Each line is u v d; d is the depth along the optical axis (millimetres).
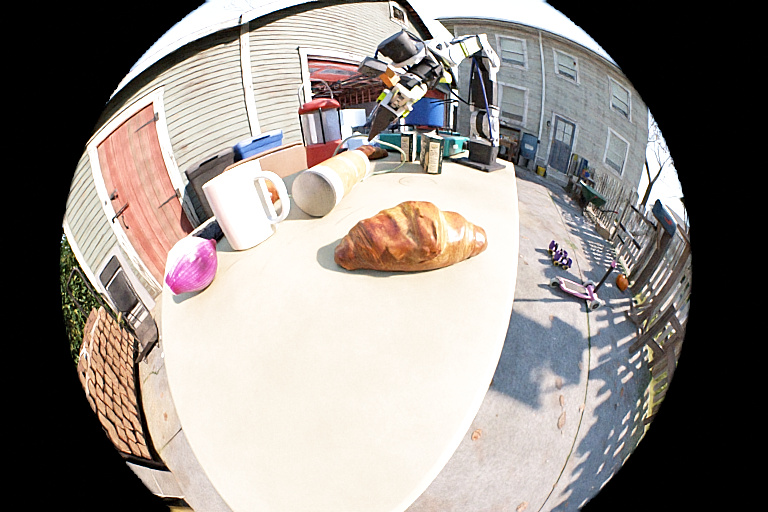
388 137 549
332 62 1580
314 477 51
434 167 354
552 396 464
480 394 83
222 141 1178
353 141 4194
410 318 127
